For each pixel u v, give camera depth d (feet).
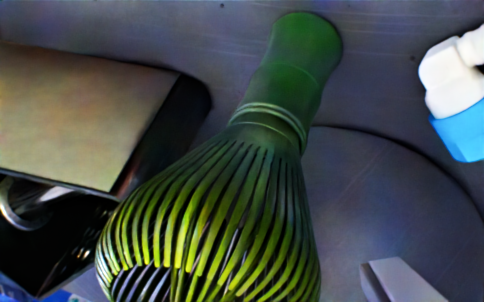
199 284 0.595
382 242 0.750
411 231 0.774
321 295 0.691
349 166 0.821
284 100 0.669
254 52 0.841
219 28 0.832
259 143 0.597
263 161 0.589
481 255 0.874
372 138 0.860
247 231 0.490
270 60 0.721
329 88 0.842
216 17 0.822
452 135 0.729
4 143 0.810
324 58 0.745
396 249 0.750
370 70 0.803
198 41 0.857
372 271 0.418
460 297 0.775
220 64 0.872
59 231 1.068
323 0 0.757
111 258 0.525
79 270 0.903
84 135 0.815
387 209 0.784
